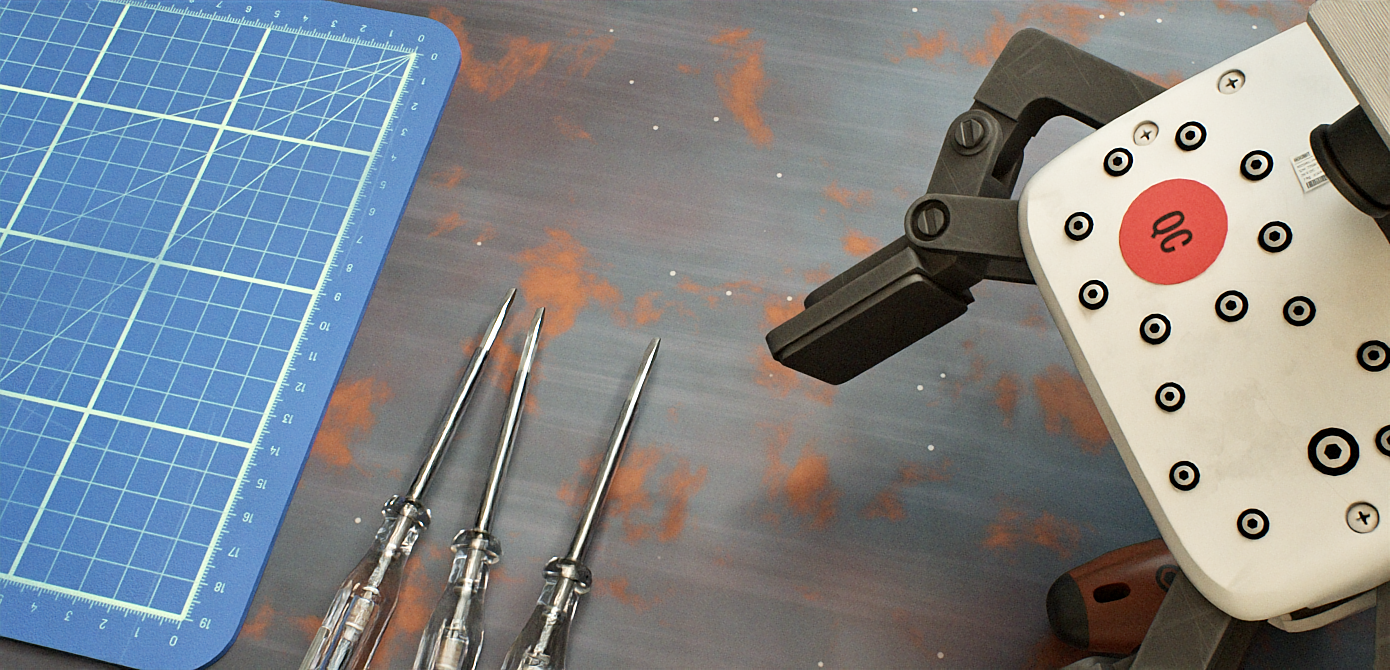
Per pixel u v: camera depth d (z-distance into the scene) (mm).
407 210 446
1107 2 473
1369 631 373
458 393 404
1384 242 253
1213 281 269
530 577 389
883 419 406
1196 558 264
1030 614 379
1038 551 386
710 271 431
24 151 458
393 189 445
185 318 427
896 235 434
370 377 419
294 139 456
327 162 451
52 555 394
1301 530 254
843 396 410
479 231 441
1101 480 395
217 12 482
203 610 385
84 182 451
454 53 469
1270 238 264
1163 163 280
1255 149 270
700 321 423
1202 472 265
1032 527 390
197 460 405
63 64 474
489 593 387
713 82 464
